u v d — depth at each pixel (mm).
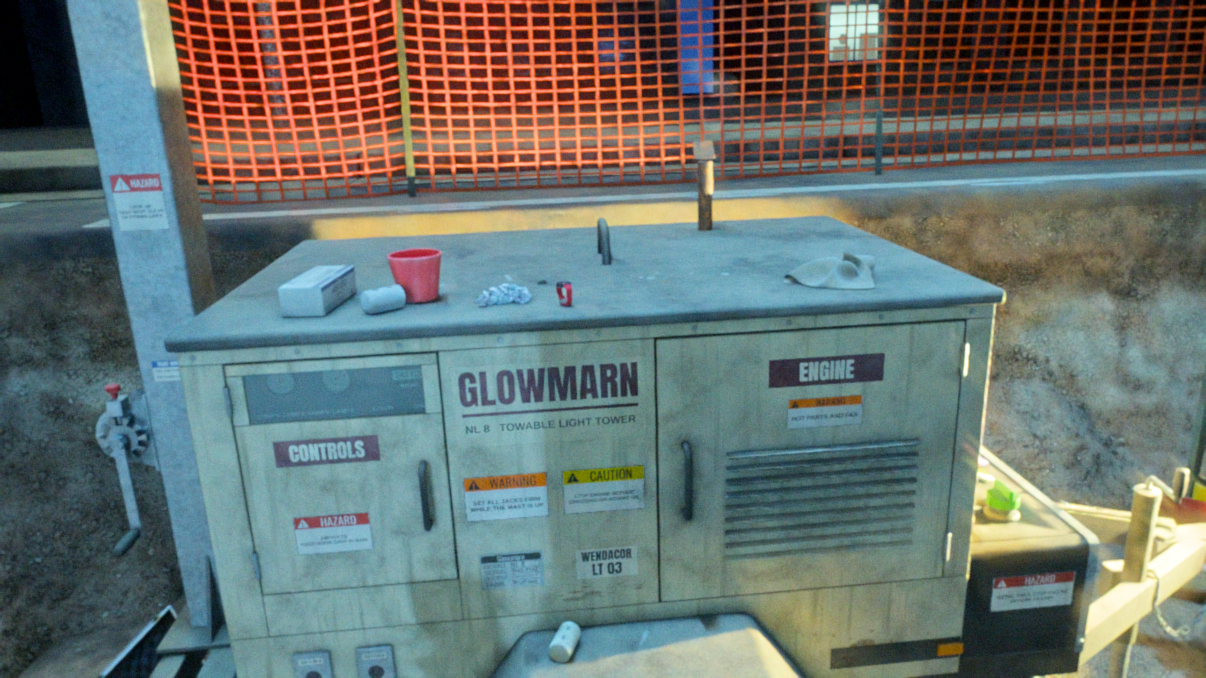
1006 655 2018
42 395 3395
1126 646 2313
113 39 1769
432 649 1773
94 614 3052
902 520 1786
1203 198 3817
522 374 1622
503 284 1749
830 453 1733
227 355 1554
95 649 2907
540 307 1645
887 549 1813
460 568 1726
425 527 1641
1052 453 3617
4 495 3094
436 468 1655
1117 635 2180
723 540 1765
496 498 1690
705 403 1674
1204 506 3092
